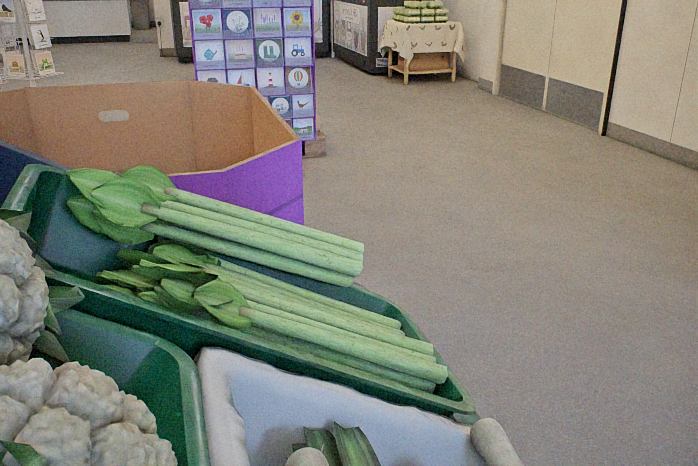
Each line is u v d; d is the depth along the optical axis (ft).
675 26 13.242
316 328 1.900
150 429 1.000
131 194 1.963
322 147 13.891
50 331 1.182
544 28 17.729
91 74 24.295
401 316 2.500
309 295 2.279
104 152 7.372
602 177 12.664
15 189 1.739
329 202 11.344
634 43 14.424
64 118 7.114
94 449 0.869
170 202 2.044
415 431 1.761
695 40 12.794
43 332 1.220
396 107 18.774
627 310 7.825
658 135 14.038
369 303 2.525
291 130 5.151
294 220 5.024
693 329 7.420
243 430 1.303
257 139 6.874
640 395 6.289
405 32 21.411
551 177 12.664
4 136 6.779
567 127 16.501
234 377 1.522
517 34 19.073
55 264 2.060
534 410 6.078
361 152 14.328
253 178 4.438
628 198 11.538
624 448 5.603
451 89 21.434
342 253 2.322
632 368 6.707
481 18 22.016
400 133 15.920
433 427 1.784
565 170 13.090
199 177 4.109
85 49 31.268
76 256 2.085
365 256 9.261
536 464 5.424
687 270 8.841
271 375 1.576
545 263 9.046
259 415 1.582
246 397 1.552
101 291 1.472
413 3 21.392
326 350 1.948
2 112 6.710
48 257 2.055
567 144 14.960
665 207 11.114
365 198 11.536
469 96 20.315
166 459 0.954
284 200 4.842
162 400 1.397
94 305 1.512
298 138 4.917
